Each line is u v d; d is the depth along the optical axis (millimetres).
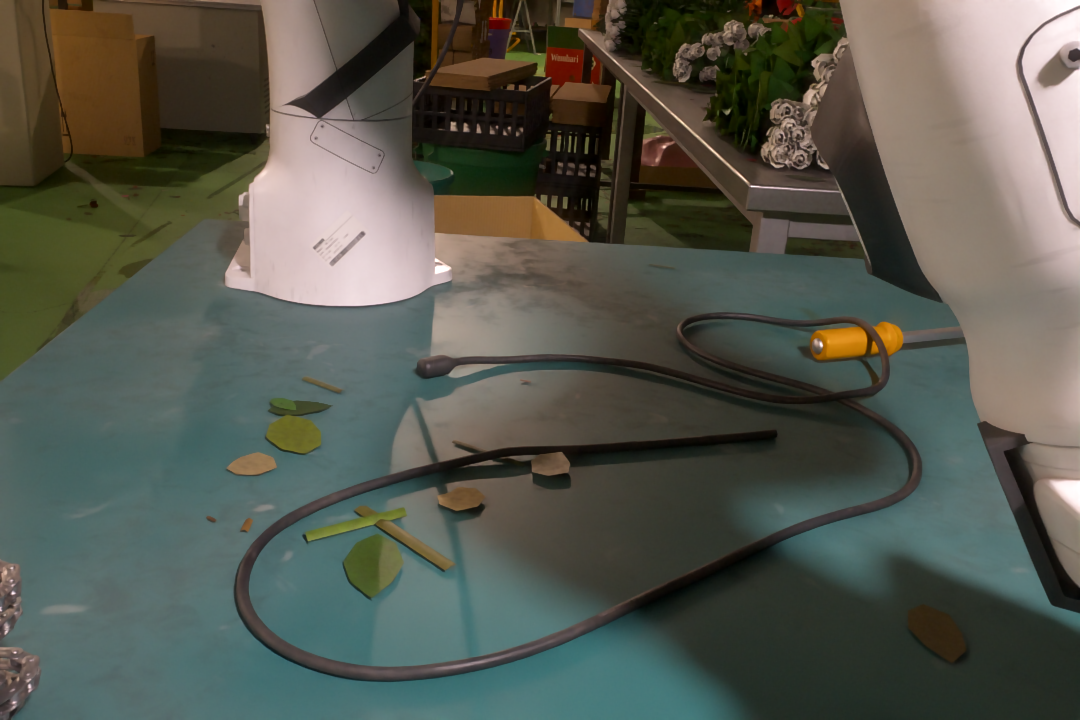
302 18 734
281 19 742
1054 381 240
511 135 3253
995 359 254
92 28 5035
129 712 362
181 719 361
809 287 939
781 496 549
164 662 389
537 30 15456
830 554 496
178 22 5535
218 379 647
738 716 382
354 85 750
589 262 969
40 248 3623
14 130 4382
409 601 436
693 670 406
